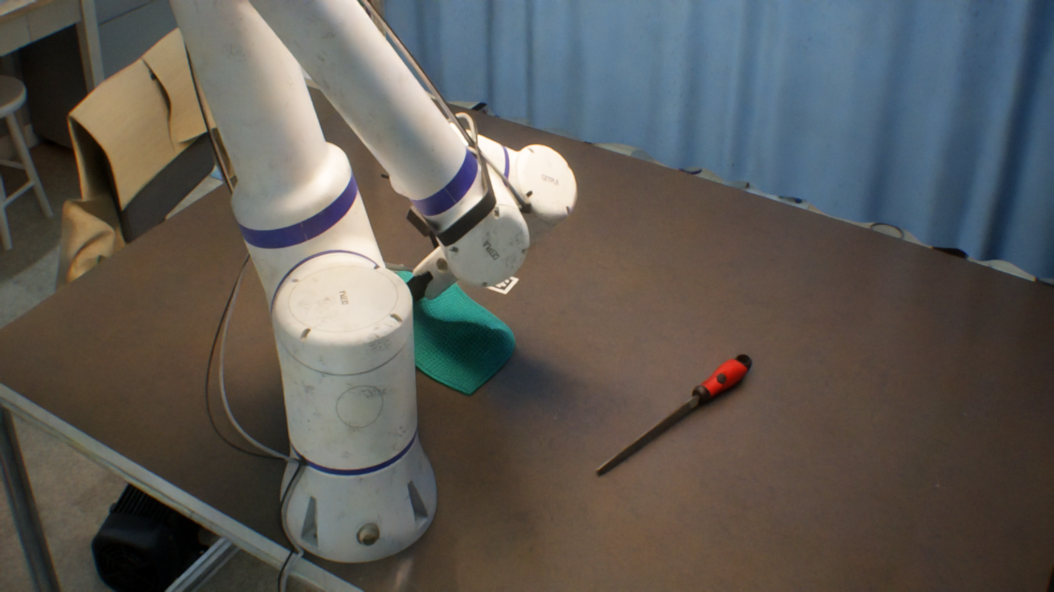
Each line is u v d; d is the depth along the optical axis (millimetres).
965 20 1770
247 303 1789
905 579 1335
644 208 2048
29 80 4138
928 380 1652
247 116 1292
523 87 2309
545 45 2220
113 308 1770
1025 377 1658
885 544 1383
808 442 1540
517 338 1726
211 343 1702
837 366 1678
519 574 1343
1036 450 1524
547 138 2267
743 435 1551
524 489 1462
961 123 1847
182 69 2663
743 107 2067
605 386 1635
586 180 2129
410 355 1302
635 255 1920
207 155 2858
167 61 2635
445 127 1263
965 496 1451
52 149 4270
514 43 2265
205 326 1736
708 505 1441
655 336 1735
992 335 1746
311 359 1238
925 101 1882
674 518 1422
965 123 1845
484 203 1267
